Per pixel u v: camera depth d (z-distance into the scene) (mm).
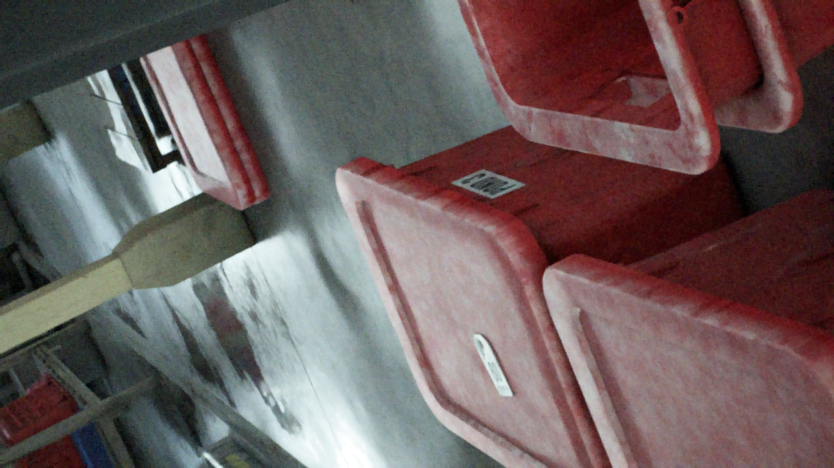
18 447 8165
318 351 5310
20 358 9449
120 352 8996
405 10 3446
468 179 2777
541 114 1949
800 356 1822
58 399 8762
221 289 6135
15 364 9445
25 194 9453
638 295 2115
